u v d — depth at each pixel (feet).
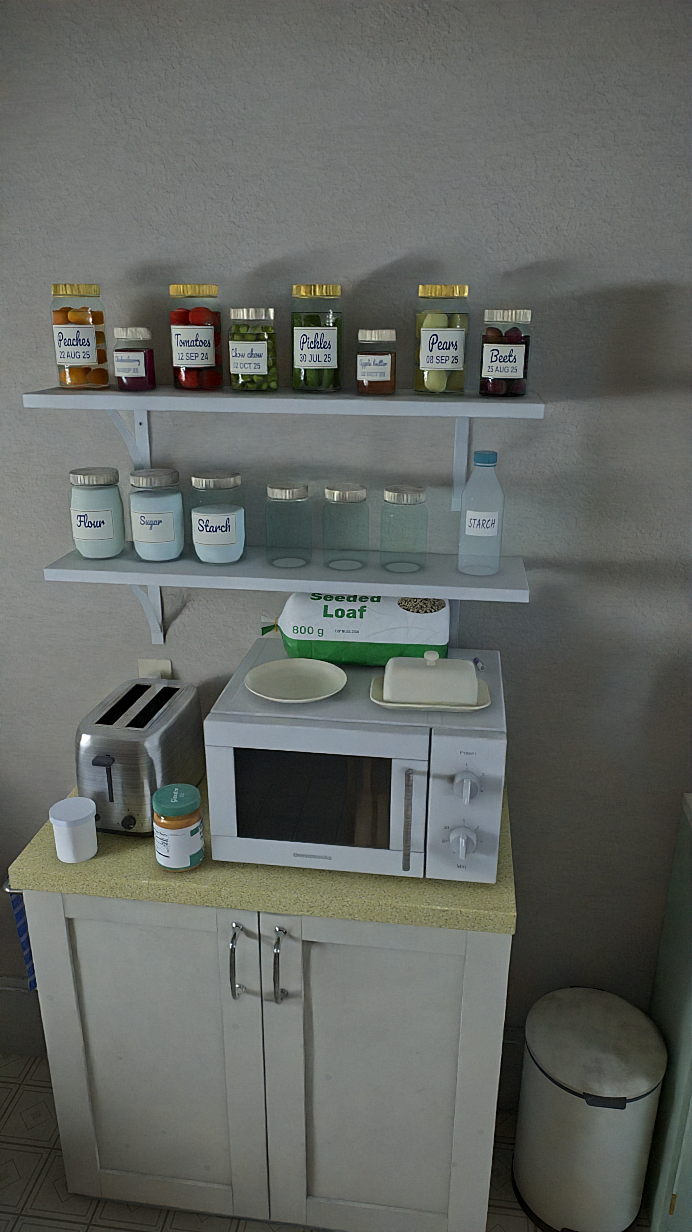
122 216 4.776
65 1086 5.282
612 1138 5.290
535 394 4.626
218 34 4.412
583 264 4.557
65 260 4.898
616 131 4.329
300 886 4.497
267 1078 5.038
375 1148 5.155
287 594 5.423
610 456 4.876
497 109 4.364
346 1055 4.931
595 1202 5.484
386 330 4.371
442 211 4.558
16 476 5.388
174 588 5.510
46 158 4.724
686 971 5.214
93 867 4.639
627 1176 5.454
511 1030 6.338
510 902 4.385
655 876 5.775
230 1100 5.139
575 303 4.627
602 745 5.496
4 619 5.750
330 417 5.007
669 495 4.908
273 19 4.357
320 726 4.283
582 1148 5.350
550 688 5.409
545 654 5.335
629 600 5.148
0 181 4.797
